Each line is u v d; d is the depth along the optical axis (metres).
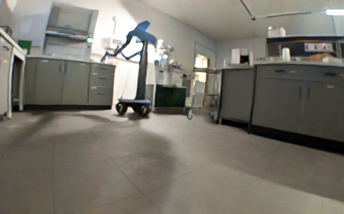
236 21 3.771
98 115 1.962
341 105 0.761
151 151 0.925
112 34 3.001
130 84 3.537
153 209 0.409
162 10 3.734
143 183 0.560
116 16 2.931
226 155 0.923
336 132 0.792
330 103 0.853
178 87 3.072
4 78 0.862
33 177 0.402
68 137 0.942
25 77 1.515
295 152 0.920
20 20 1.567
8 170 0.364
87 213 0.332
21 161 0.468
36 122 1.140
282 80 1.246
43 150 0.650
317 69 0.941
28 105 1.640
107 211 0.364
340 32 2.085
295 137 1.176
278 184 0.525
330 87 0.847
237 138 1.361
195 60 5.074
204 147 1.073
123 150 0.886
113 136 1.138
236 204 0.432
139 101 2.148
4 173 0.334
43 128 1.016
